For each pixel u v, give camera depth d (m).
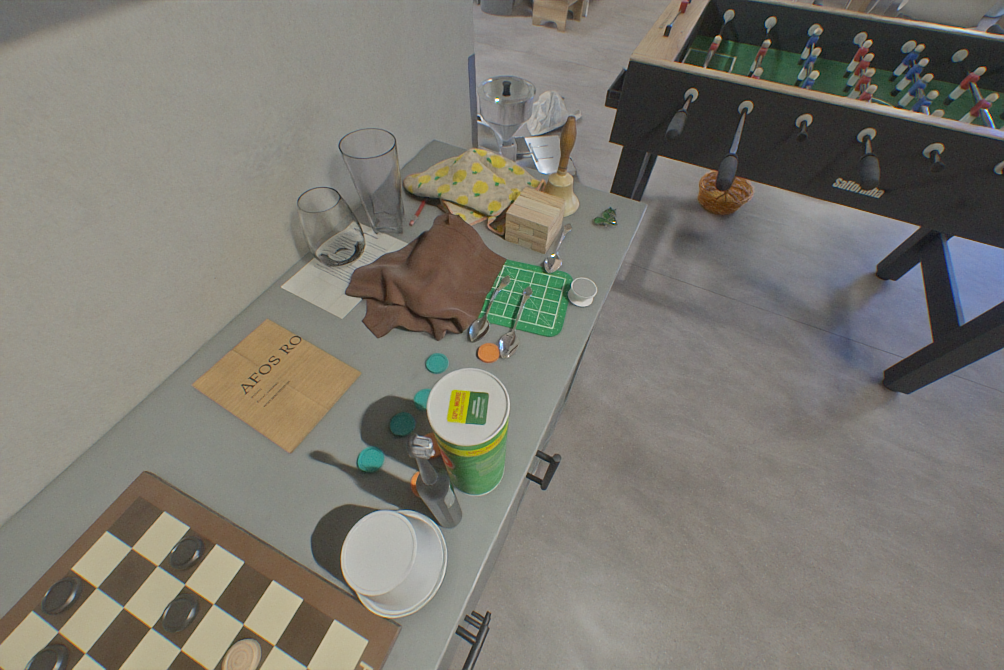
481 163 0.702
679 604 1.128
